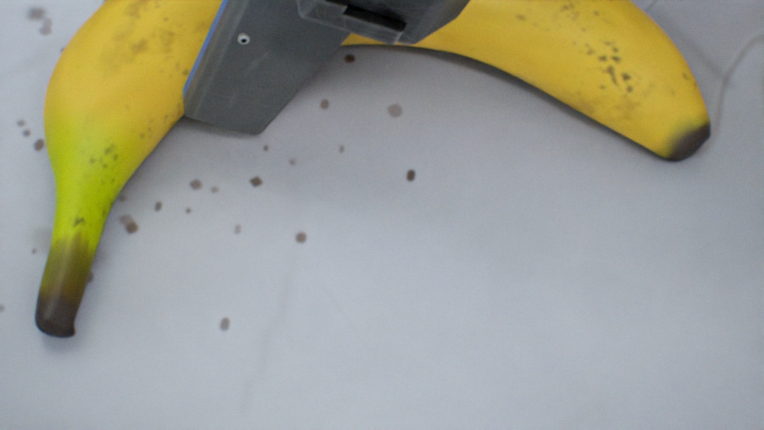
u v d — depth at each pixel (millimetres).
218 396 414
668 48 451
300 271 434
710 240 447
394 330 427
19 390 411
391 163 454
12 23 471
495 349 426
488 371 422
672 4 490
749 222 451
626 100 448
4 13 473
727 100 472
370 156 455
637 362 426
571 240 445
